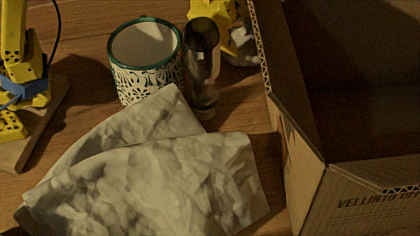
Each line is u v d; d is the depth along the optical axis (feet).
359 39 1.609
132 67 1.537
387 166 0.940
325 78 1.772
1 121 1.610
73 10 1.894
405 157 1.031
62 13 1.894
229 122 1.750
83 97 1.823
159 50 1.817
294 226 1.433
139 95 1.651
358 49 1.652
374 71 1.764
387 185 0.760
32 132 1.651
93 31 2.014
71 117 1.763
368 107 1.779
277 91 0.884
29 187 1.574
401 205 1.299
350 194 1.185
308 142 0.999
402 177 0.813
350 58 1.689
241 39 1.814
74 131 1.723
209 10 1.506
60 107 1.793
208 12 1.503
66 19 1.925
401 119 1.744
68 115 1.769
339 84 1.810
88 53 1.973
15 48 1.328
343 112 1.763
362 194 1.196
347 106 1.781
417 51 1.687
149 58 1.859
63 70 1.914
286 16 1.493
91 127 1.734
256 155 1.663
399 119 1.744
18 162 1.578
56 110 1.784
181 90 1.766
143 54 1.833
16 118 1.618
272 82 0.874
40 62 1.494
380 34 1.596
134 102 1.694
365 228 1.411
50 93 1.627
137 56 1.827
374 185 0.780
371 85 1.835
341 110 1.769
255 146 1.686
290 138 1.407
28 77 1.463
